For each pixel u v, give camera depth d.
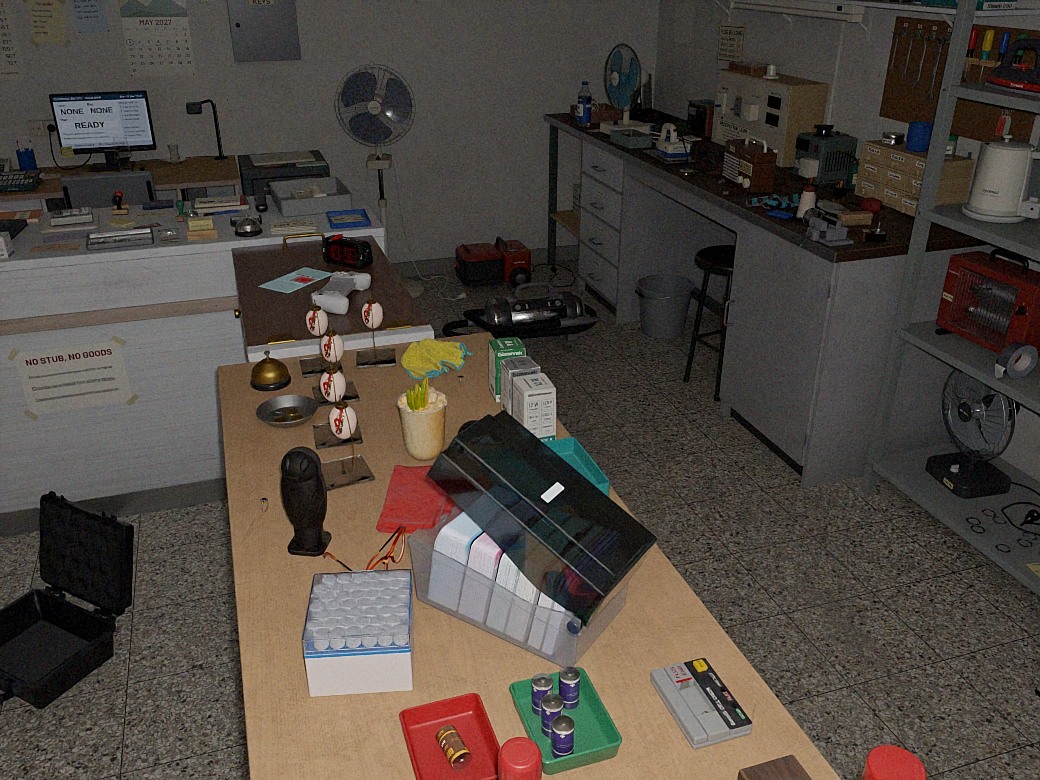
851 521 3.030
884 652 2.470
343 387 1.666
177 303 2.796
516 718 1.120
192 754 2.161
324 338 1.816
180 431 2.994
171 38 4.366
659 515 3.062
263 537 1.462
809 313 3.003
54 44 4.227
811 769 1.050
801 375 3.096
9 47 4.173
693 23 4.737
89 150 4.337
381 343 2.163
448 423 1.808
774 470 3.323
